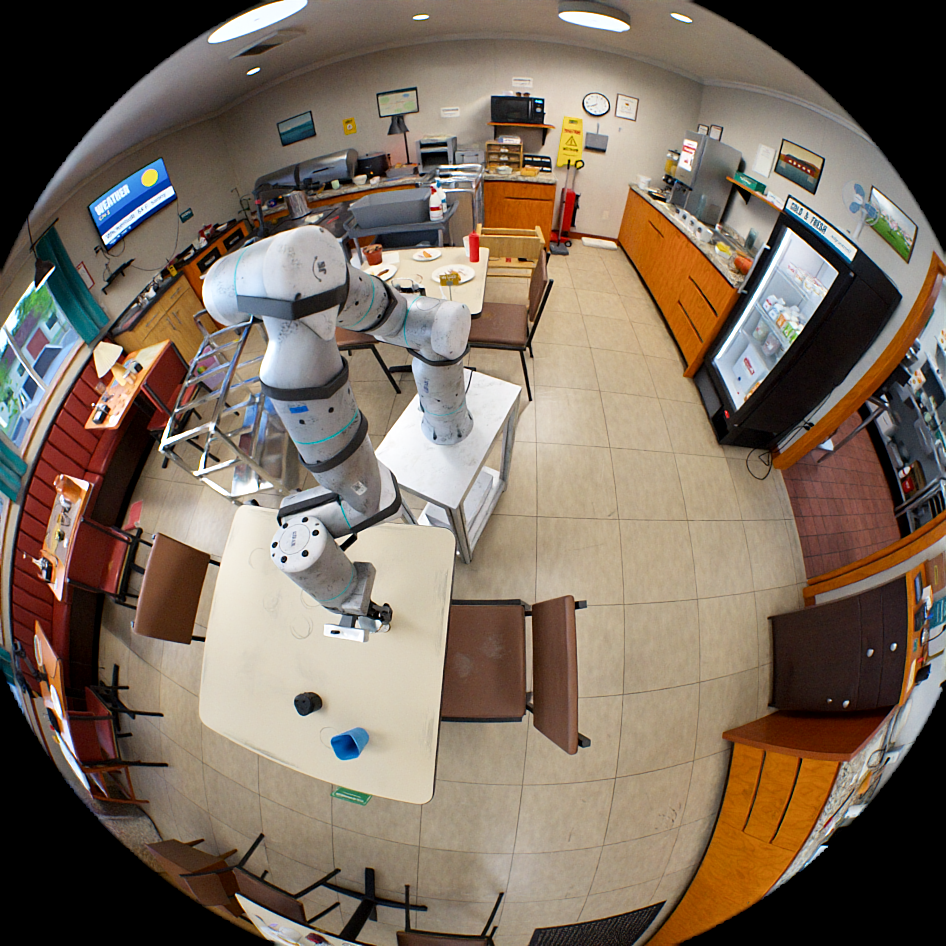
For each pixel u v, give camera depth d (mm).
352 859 721
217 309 271
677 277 2031
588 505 1656
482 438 933
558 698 603
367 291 431
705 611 1336
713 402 1830
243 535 834
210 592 1420
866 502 1511
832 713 568
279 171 2179
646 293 2695
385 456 913
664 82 1195
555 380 2081
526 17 630
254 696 607
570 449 1822
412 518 1316
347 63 1261
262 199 2446
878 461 1704
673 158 2049
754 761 689
